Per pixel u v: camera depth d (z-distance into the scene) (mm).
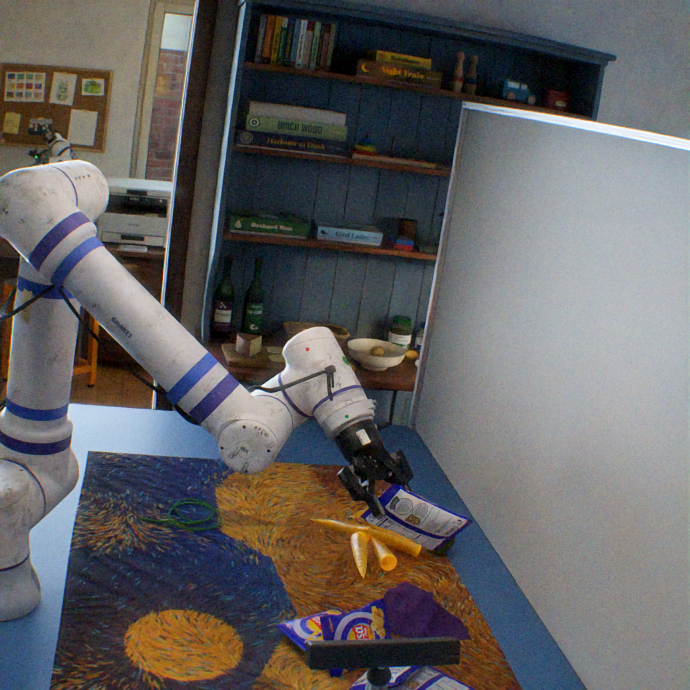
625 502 1587
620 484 1612
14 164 5253
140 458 2387
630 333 1627
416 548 2062
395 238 3042
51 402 1663
